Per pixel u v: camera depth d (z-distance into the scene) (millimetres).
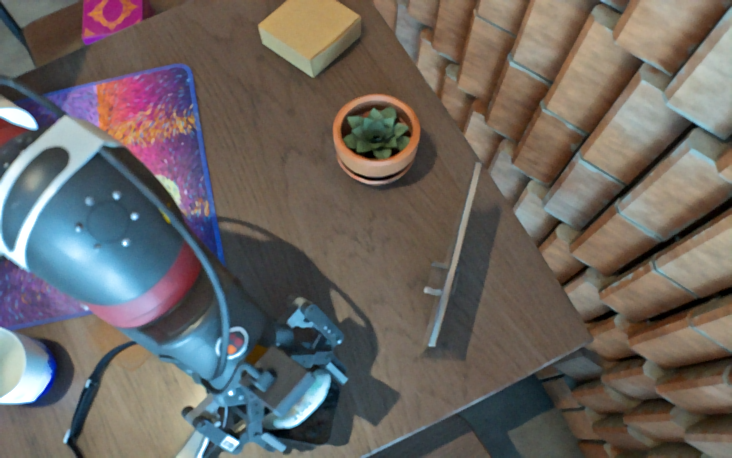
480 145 1041
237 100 749
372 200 713
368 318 675
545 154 840
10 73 1598
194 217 703
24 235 335
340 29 733
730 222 533
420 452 909
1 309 670
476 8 781
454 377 657
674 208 632
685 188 591
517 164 910
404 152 646
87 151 342
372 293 682
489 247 698
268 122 740
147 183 375
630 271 765
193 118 739
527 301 681
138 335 411
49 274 357
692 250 606
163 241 378
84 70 761
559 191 833
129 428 638
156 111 742
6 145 361
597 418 1183
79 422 632
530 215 984
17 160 329
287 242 698
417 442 913
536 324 674
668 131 592
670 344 751
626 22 531
